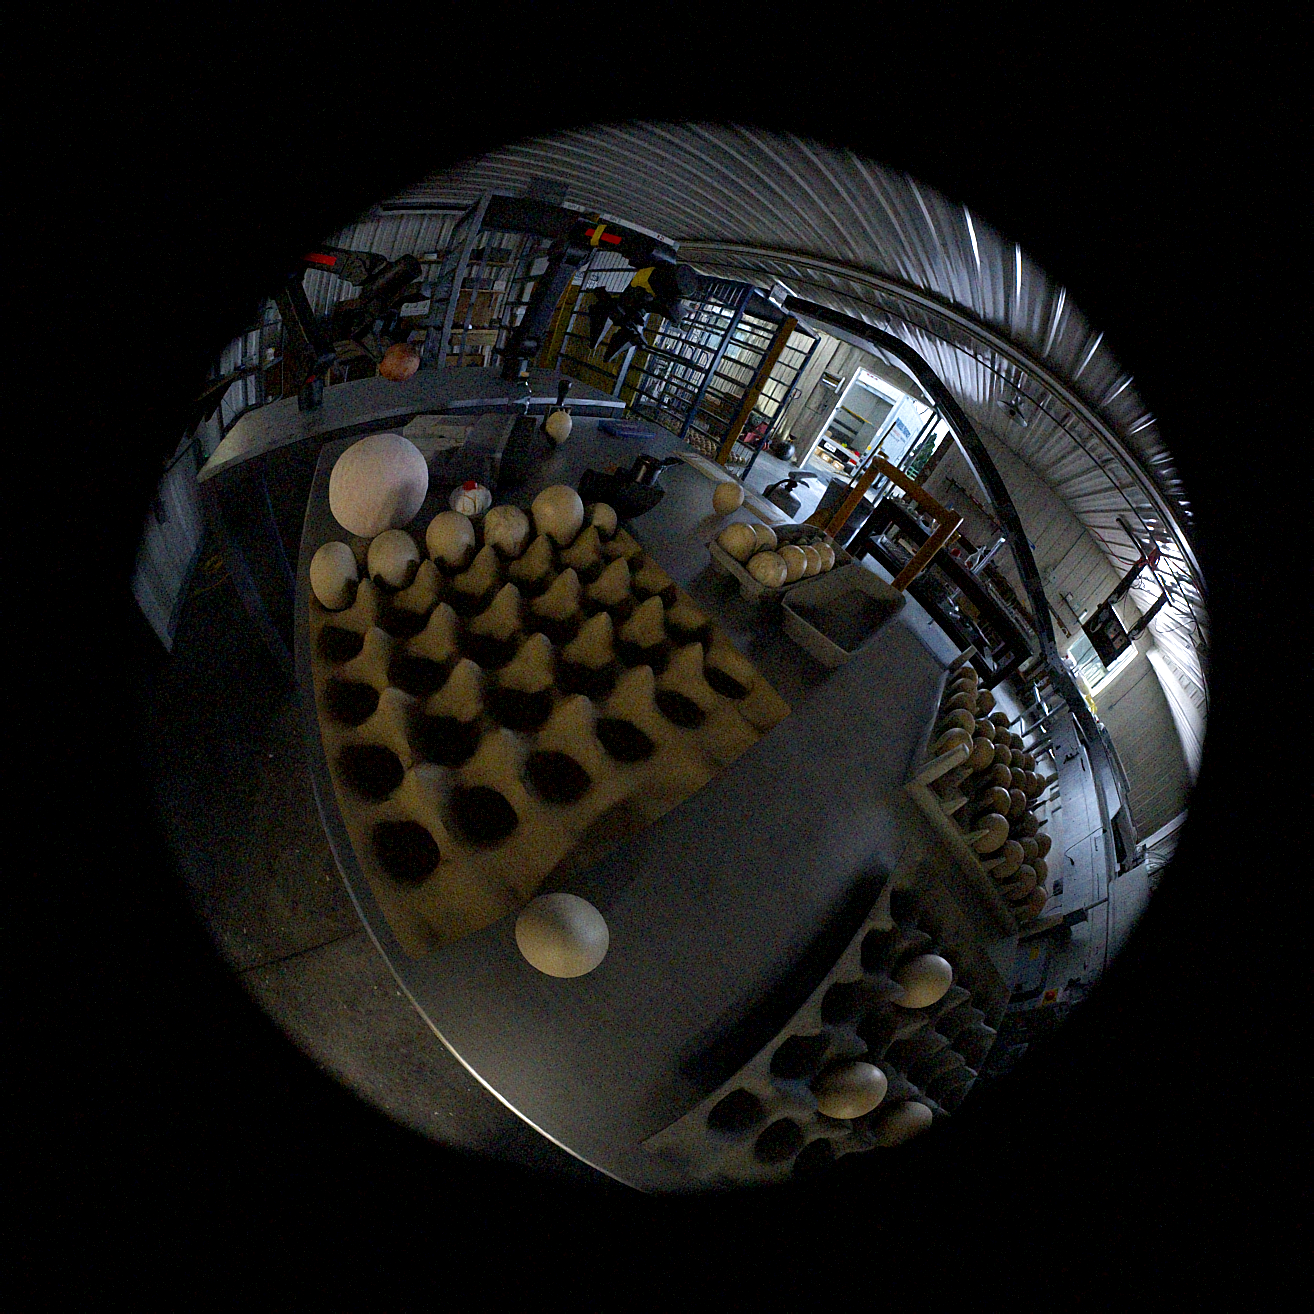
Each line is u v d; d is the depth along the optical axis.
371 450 0.193
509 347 0.578
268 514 0.496
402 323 1.762
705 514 0.498
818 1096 0.078
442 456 0.332
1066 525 2.417
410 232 0.909
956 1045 0.104
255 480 0.403
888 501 2.423
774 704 0.272
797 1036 0.122
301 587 0.195
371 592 0.186
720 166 0.558
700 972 0.151
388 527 0.239
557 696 0.212
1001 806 0.260
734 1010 0.138
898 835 0.258
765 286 2.727
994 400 1.834
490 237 0.616
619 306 0.363
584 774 0.200
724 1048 0.118
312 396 0.325
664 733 0.222
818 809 0.251
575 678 0.247
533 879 0.145
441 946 0.103
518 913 0.145
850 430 8.948
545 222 0.571
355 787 0.132
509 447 0.364
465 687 0.183
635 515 0.407
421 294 0.266
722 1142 0.057
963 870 0.251
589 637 0.243
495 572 0.252
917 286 1.054
